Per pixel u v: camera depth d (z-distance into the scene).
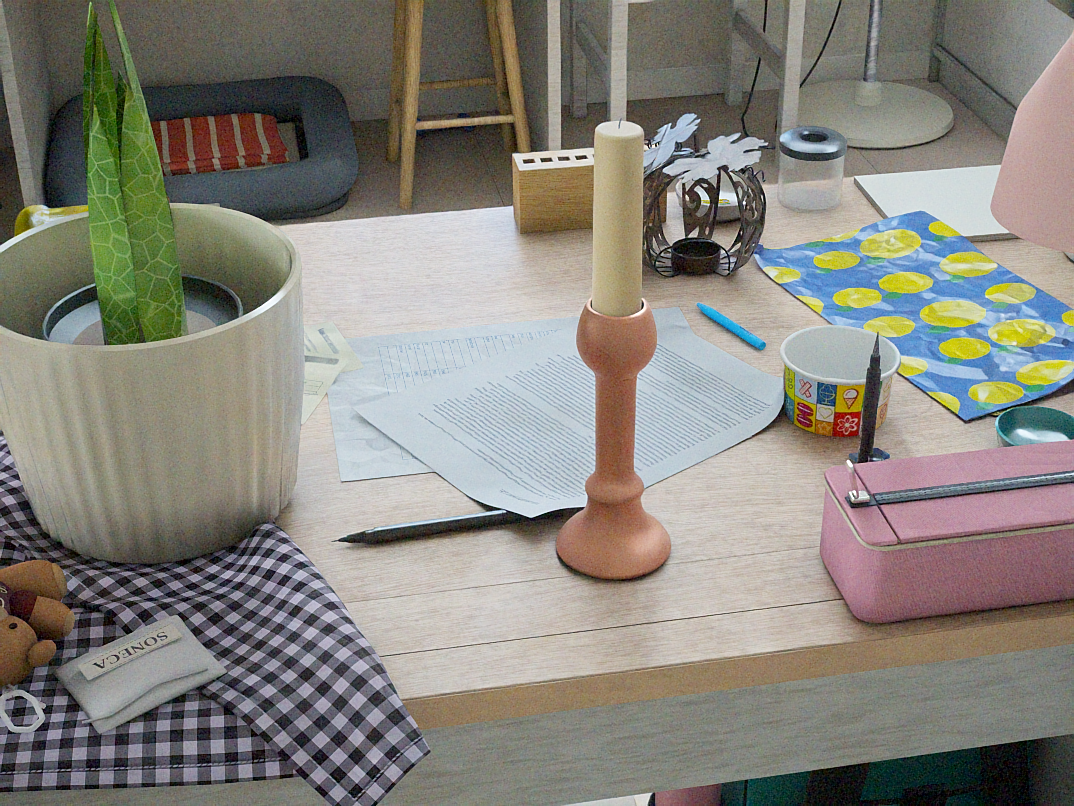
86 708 0.961
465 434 1.228
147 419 1.016
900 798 1.610
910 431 1.229
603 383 1.031
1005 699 1.133
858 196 1.595
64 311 1.113
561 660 1.008
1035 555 1.026
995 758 1.615
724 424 1.237
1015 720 1.144
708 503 1.151
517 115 3.376
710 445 1.213
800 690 1.094
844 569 1.043
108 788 0.933
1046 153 0.934
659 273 1.443
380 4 3.725
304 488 1.172
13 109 3.117
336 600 1.025
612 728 1.081
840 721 1.115
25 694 0.965
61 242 1.142
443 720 0.992
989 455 1.079
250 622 1.027
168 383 1.006
